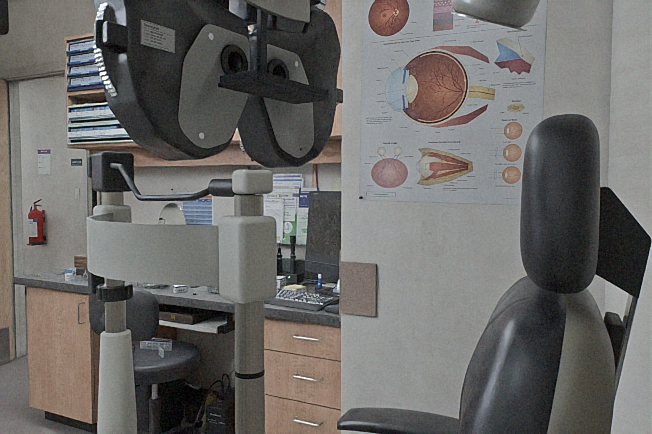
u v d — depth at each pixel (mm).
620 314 1231
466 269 1432
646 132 1145
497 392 563
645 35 1147
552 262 571
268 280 291
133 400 458
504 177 1378
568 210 565
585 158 576
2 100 3655
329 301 2084
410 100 1478
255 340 292
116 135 2779
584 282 575
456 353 1455
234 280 284
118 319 449
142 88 431
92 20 3278
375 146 1532
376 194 1537
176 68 457
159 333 2954
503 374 568
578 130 593
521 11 752
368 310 1559
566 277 570
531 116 1342
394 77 1496
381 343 1551
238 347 293
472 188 1415
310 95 523
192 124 471
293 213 2651
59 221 5742
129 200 3205
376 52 1517
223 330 2225
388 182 1519
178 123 461
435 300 1474
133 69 425
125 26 421
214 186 307
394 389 1540
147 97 435
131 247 316
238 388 294
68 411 2622
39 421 2804
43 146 5804
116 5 427
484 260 1410
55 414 2797
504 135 1373
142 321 2046
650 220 1135
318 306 2018
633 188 1186
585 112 1289
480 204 1409
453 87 1423
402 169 1499
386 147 1517
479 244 1414
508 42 1357
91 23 3283
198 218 2974
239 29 515
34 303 2702
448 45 1424
